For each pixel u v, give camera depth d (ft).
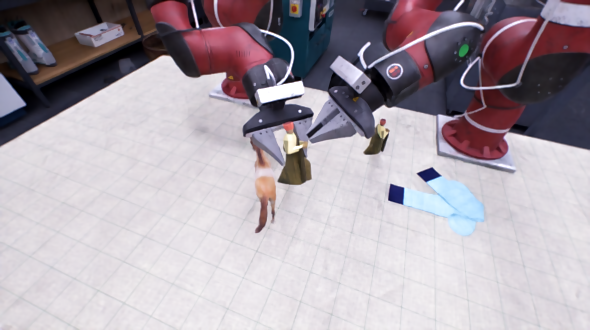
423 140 3.008
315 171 2.602
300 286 1.829
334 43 11.637
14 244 1.962
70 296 1.729
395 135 3.052
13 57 6.478
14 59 6.506
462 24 1.165
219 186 2.423
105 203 2.246
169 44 1.605
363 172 2.618
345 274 1.899
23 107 7.462
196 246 2.005
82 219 2.130
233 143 2.847
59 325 1.613
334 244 2.061
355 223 2.202
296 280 1.856
